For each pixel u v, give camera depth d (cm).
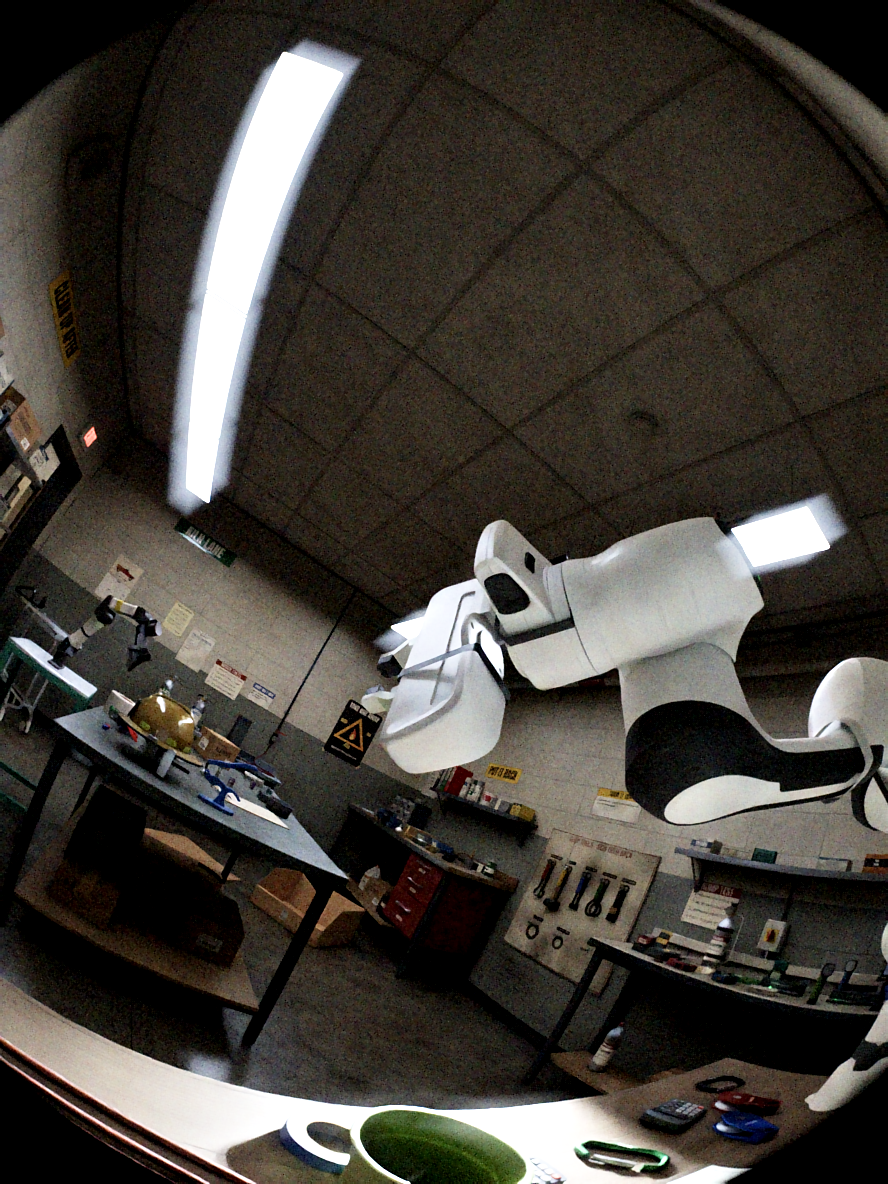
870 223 73.8
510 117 103.1
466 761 32.7
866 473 150.0
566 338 175.2
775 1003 105.1
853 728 29.8
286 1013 156.3
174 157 140.3
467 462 269.1
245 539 472.8
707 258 120.2
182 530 441.1
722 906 191.3
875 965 102.1
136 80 85.1
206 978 126.4
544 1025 215.7
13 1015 12.9
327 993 196.7
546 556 316.1
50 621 326.3
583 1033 194.3
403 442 277.7
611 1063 166.9
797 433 156.6
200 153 138.0
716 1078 43.5
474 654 34.8
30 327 177.9
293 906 316.3
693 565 29.1
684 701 29.7
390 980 252.9
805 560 208.2
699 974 149.2
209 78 97.5
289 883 318.7
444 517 329.4
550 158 112.6
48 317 188.4
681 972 147.6
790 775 27.4
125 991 105.9
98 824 184.4
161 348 283.9
